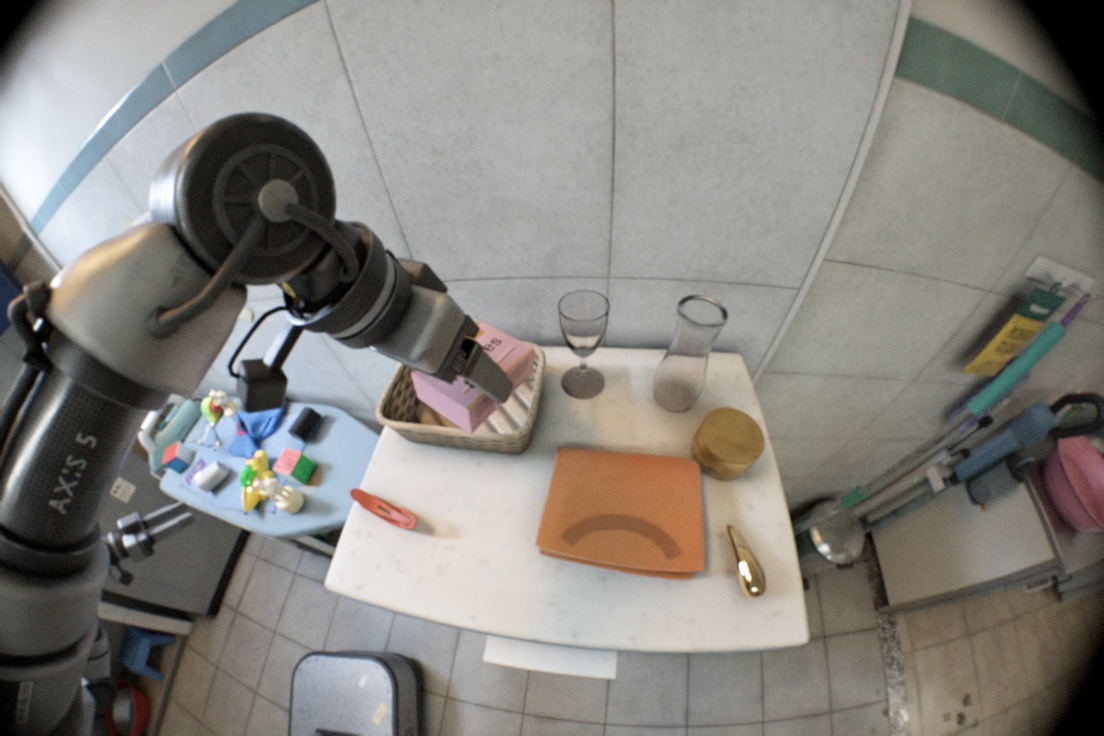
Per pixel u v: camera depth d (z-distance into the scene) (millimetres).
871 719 665
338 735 720
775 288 425
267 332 671
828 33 178
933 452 689
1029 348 226
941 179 238
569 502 365
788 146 279
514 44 253
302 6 212
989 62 116
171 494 720
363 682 846
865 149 251
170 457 723
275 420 814
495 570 355
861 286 391
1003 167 184
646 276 455
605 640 296
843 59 191
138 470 911
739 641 271
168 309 80
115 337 67
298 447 774
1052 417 327
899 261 341
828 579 1052
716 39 218
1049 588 594
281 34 233
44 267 536
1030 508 407
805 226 344
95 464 72
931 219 279
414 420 499
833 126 246
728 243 390
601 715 912
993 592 459
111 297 65
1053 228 187
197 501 692
